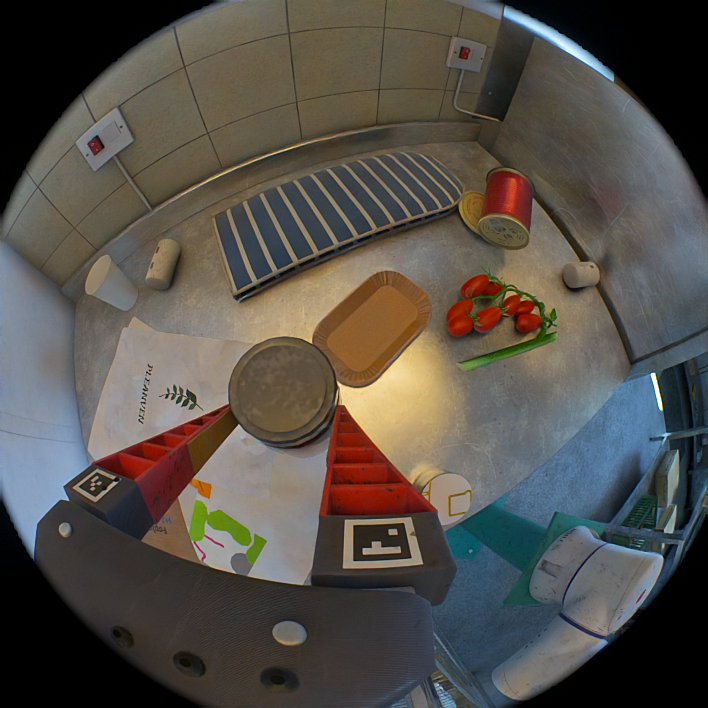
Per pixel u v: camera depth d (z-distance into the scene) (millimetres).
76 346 346
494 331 365
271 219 367
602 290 399
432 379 346
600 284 399
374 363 347
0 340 114
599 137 205
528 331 340
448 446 325
